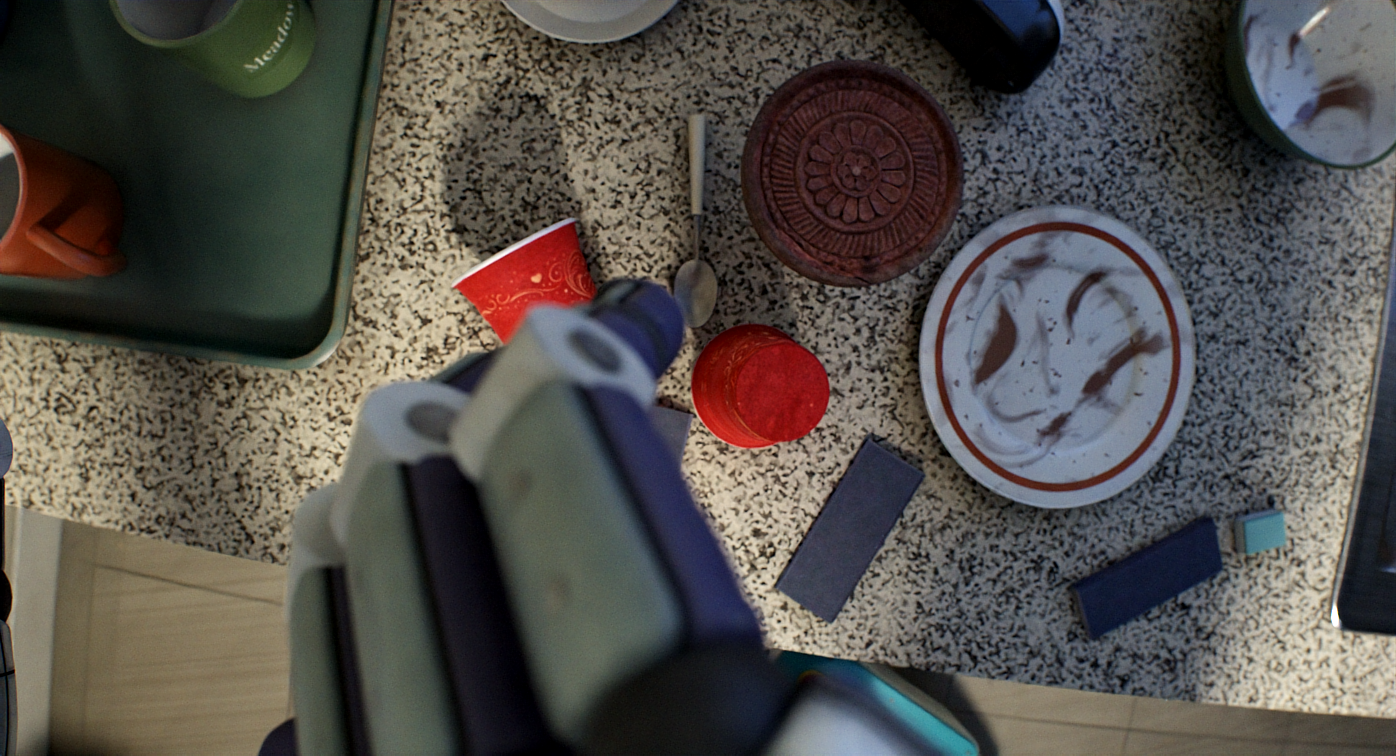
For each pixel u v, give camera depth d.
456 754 0.055
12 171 0.426
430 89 0.481
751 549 0.508
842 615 0.515
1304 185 0.534
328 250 0.472
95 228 0.430
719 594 0.051
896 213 0.414
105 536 1.332
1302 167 0.534
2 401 0.463
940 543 0.519
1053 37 0.454
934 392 0.497
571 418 0.060
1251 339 0.534
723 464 0.505
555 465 0.058
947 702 1.477
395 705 0.059
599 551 0.051
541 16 0.475
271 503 0.481
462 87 0.483
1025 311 0.513
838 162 0.411
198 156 0.462
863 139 0.412
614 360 0.070
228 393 0.477
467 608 0.064
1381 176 0.541
